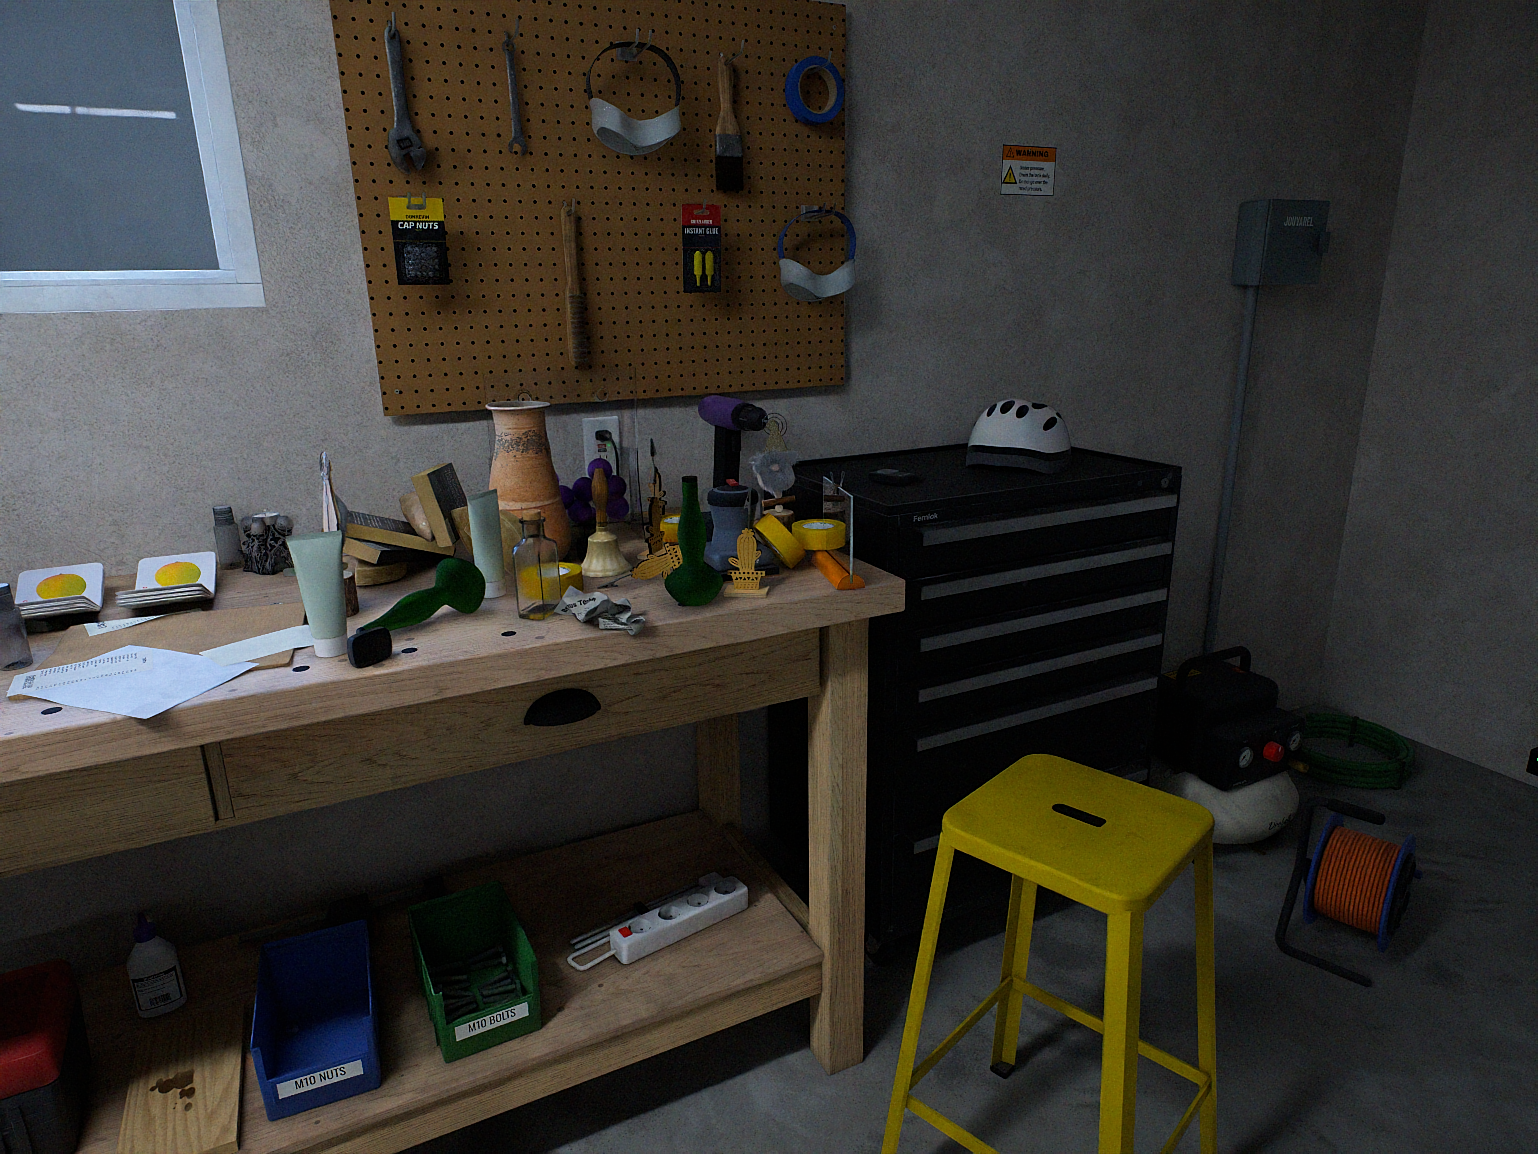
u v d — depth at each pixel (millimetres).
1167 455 2511
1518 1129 1540
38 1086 1204
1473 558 2624
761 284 1858
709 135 1741
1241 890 2156
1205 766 2198
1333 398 2756
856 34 1843
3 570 1451
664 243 1753
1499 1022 1761
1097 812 1256
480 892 1594
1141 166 2233
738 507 1411
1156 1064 1681
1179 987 1863
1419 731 2822
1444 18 2498
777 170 1815
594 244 1698
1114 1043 1117
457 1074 1372
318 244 1529
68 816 1049
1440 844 2316
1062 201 2157
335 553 1134
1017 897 1521
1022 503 1695
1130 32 2126
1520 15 2352
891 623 1630
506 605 1331
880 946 1906
